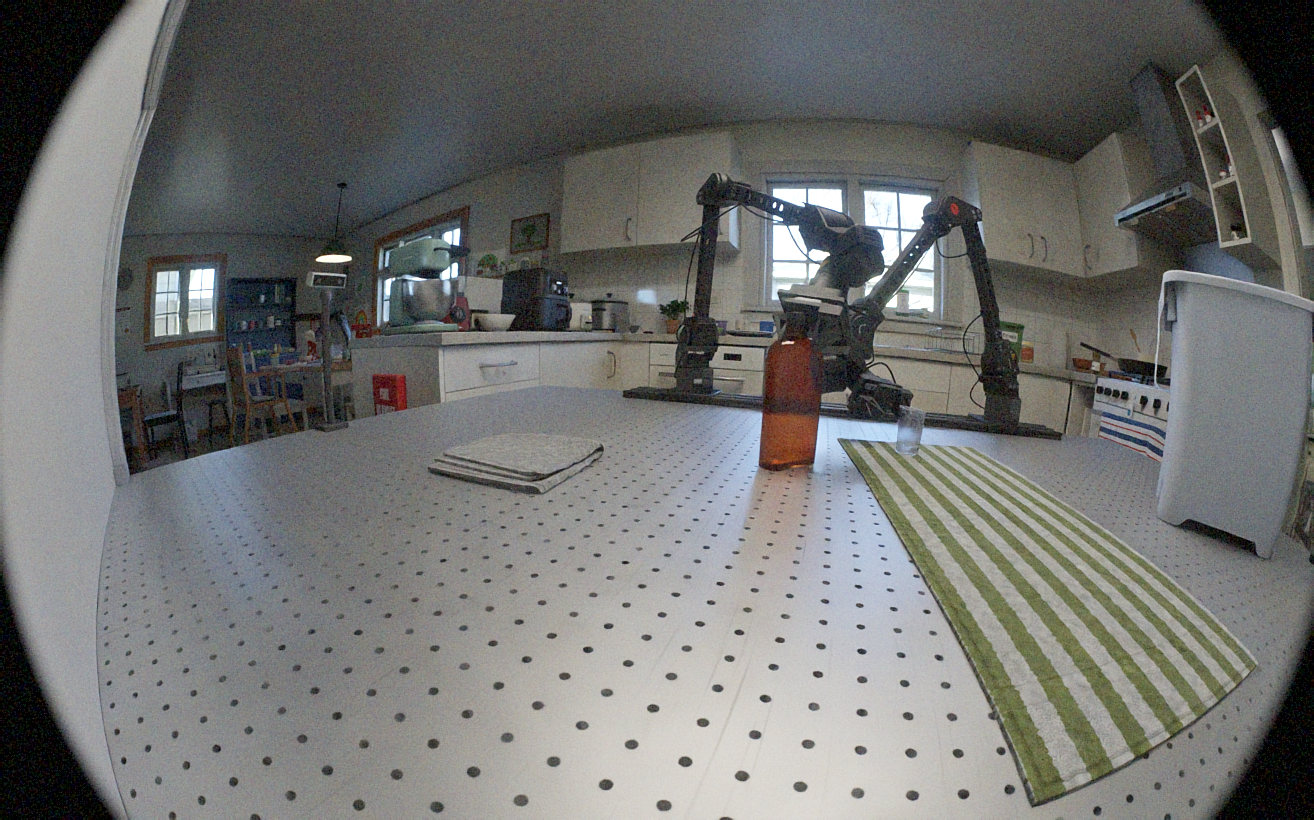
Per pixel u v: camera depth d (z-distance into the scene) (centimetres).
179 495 27.5
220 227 243.5
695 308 106.4
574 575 28.8
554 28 130.7
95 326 15.5
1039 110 119.8
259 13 47.3
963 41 98.3
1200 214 42.6
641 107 214.5
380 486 42.1
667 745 14.7
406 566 27.0
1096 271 128.3
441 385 114.2
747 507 42.5
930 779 10.7
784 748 14.2
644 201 229.3
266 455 47.7
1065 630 16.7
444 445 61.4
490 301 224.8
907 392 68.8
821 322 51.6
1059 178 133.5
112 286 19.0
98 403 17.6
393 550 29.0
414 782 10.5
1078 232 136.1
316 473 43.4
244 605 16.8
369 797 8.8
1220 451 17.5
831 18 113.3
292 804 6.5
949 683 16.2
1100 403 109.2
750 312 249.6
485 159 277.1
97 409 16.9
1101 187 106.2
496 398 110.7
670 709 16.9
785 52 146.2
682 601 26.3
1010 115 137.9
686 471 54.0
